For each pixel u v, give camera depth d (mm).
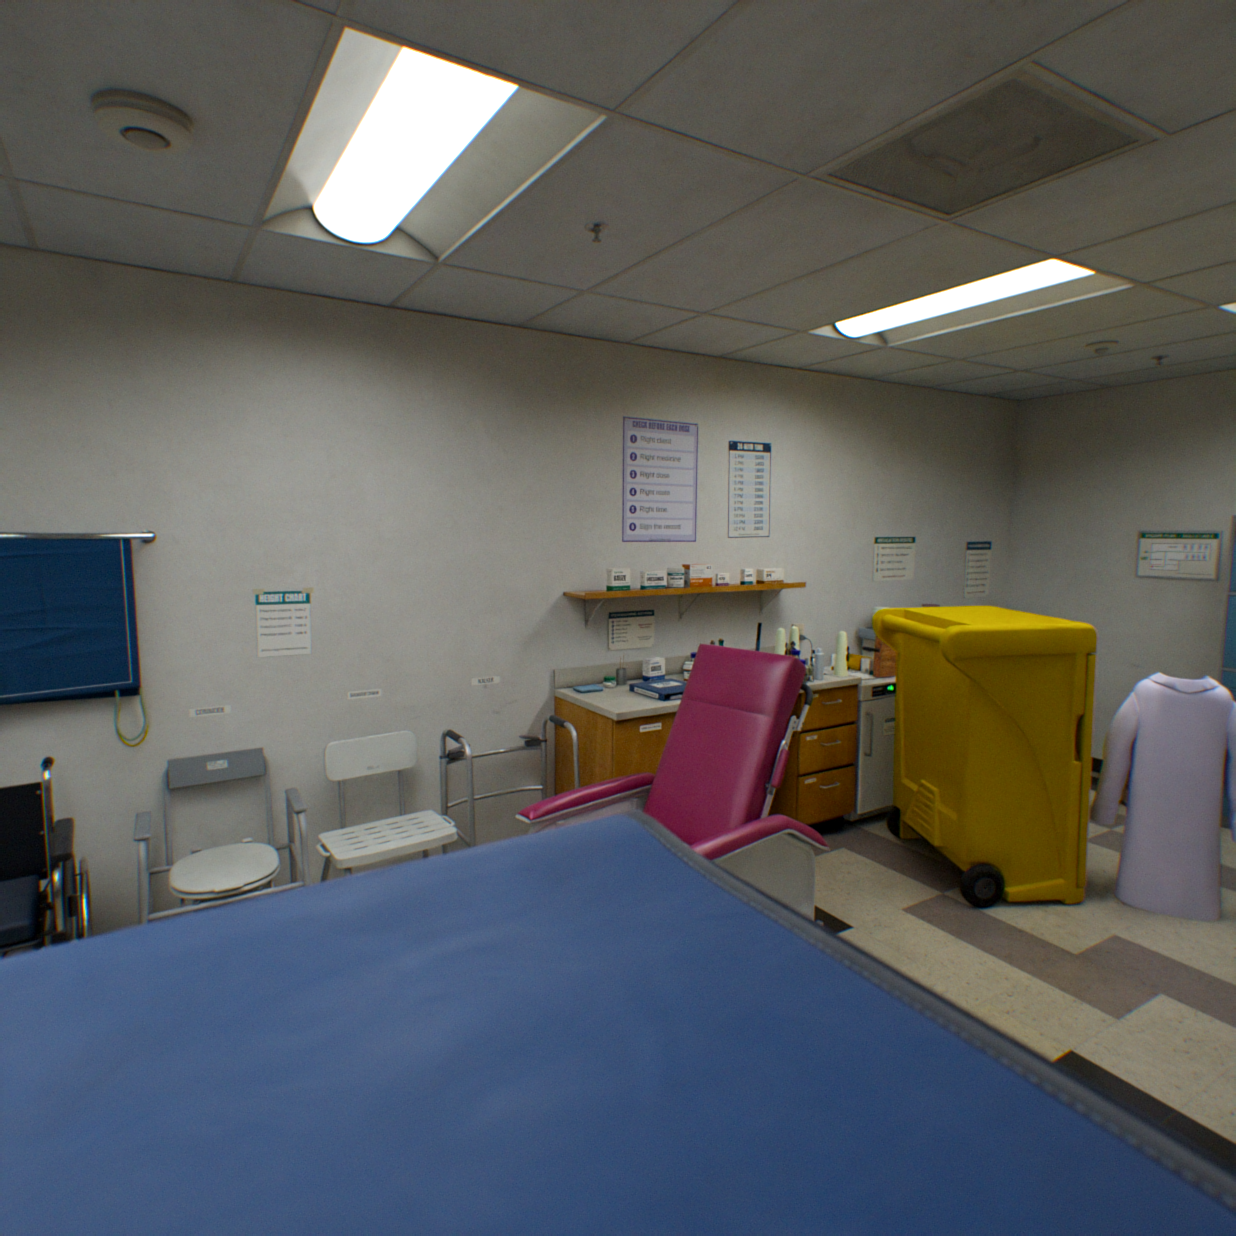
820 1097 319
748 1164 286
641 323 3656
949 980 3009
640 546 4220
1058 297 3346
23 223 2517
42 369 2801
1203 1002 2899
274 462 3221
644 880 506
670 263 2827
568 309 3426
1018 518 5951
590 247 2668
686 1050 346
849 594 5134
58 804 2948
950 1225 262
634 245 2648
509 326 3704
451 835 3284
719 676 3161
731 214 2382
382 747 3430
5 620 2750
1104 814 3671
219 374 3088
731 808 2882
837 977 402
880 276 2979
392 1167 284
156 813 3120
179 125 1822
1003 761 3538
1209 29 1538
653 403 4176
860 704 4403
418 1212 266
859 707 4411
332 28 1516
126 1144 296
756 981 398
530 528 3862
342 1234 258
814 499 4880
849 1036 356
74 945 415
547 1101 316
